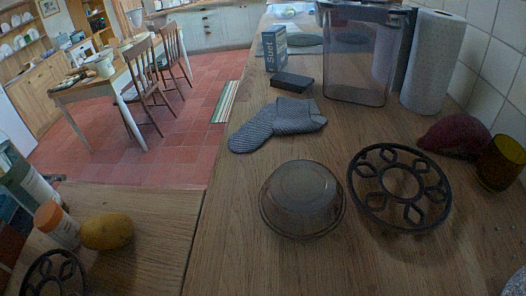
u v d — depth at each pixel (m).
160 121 2.226
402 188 0.315
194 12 3.197
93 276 0.244
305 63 0.708
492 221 0.233
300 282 0.236
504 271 0.172
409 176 0.330
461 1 0.375
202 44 3.572
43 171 1.810
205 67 3.231
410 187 0.314
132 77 1.549
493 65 0.324
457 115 0.320
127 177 1.646
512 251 0.187
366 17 0.350
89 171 1.743
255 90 0.596
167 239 0.293
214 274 0.252
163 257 0.272
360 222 0.285
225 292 0.234
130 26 4.004
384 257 0.242
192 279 0.248
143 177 1.632
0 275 0.192
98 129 2.285
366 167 0.358
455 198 0.281
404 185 0.319
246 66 0.735
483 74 0.361
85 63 1.406
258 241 0.283
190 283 0.244
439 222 0.240
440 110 0.455
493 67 0.325
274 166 0.384
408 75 0.441
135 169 1.710
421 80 0.408
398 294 0.203
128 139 2.048
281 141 0.430
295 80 0.567
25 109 2.066
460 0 0.378
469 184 0.293
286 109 0.488
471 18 0.359
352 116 0.468
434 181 0.313
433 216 0.268
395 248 0.247
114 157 1.858
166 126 2.137
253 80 0.645
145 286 0.239
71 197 0.363
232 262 0.263
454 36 0.316
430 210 0.277
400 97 0.493
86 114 2.654
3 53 1.700
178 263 0.265
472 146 0.316
